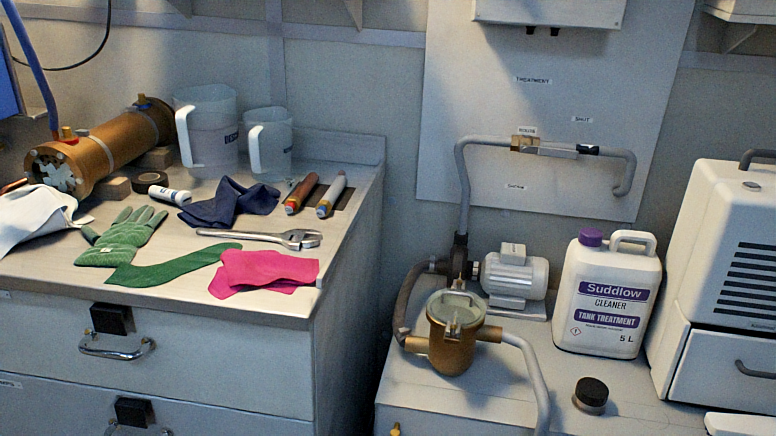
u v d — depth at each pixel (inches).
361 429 63.82
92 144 46.05
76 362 42.09
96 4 55.33
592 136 52.26
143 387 42.09
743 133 50.50
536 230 58.24
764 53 47.35
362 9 51.24
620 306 47.91
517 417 44.21
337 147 57.23
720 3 42.95
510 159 54.61
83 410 44.50
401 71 53.18
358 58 53.32
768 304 40.50
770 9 40.38
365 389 63.26
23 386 44.40
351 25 52.05
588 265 46.93
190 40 55.34
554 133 52.73
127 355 38.32
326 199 47.47
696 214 42.63
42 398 44.68
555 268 59.86
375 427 46.45
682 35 47.21
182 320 38.35
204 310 36.28
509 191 56.12
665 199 54.44
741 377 43.21
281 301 36.48
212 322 37.97
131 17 55.19
